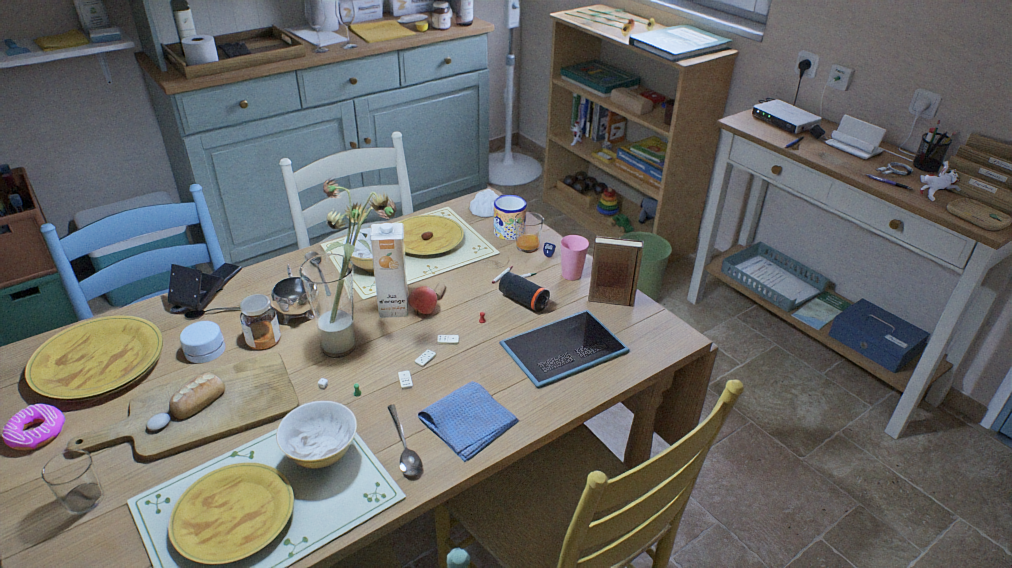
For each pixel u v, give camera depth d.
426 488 1.284
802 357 2.729
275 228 3.046
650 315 1.705
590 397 1.478
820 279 2.738
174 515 1.200
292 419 1.327
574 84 3.213
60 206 2.913
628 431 2.407
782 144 2.367
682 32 2.818
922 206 2.042
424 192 3.429
